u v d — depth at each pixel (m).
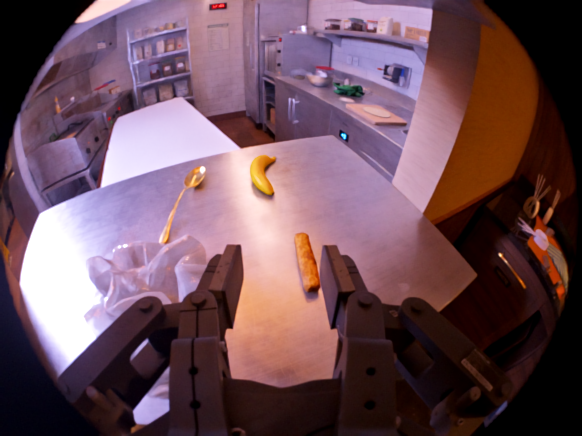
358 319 0.063
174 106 1.470
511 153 0.585
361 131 1.150
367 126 1.070
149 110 1.467
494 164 0.539
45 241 0.351
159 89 2.480
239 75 3.022
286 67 1.992
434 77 0.330
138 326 0.054
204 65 2.695
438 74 0.318
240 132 3.048
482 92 0.281
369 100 1.474
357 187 0.530
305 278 0.325
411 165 0.475
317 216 0.454
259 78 2.539
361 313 0.065
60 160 1.055
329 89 1.633
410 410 0.784
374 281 0.348
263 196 0.494
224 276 0.084
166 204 0.467
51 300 0.249
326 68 1.882
